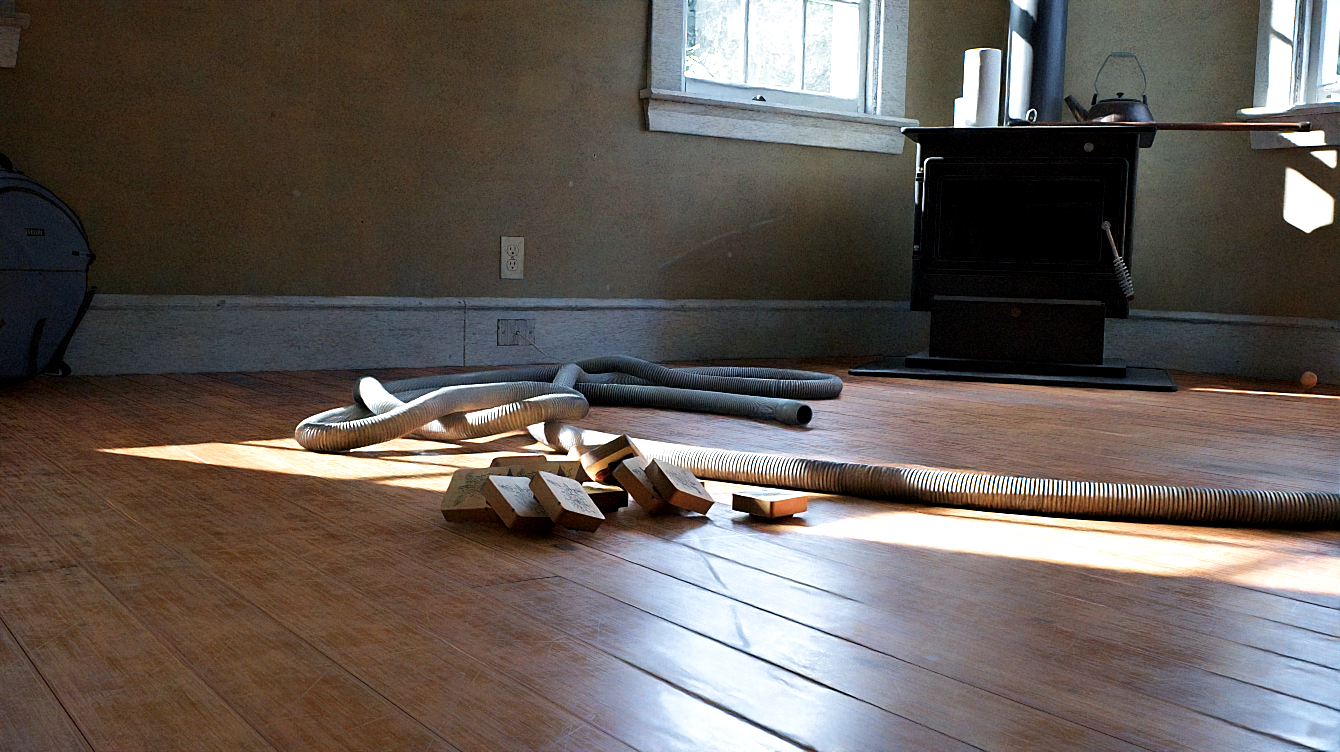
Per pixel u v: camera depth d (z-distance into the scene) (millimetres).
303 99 3232
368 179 3346
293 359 3254
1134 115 3770
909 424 2489
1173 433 2464
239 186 3162
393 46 3353
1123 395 3210
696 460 1786
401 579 1193
